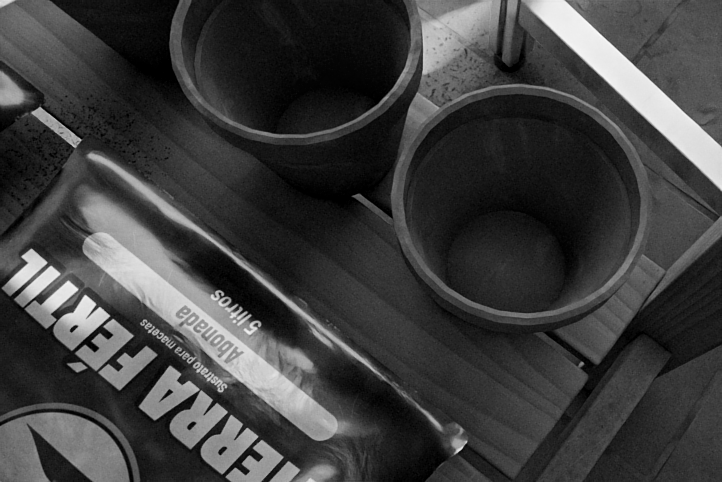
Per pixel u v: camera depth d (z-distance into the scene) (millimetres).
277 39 434
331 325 400
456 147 387
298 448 355
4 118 423
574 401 720
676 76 841
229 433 348
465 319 344
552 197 437
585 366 653
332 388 375
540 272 454
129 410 341
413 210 368
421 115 491
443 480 421
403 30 395
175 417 344
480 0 856
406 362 440
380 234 464
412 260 333
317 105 480
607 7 864
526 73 830
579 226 429
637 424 717
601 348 450
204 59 385
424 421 391
